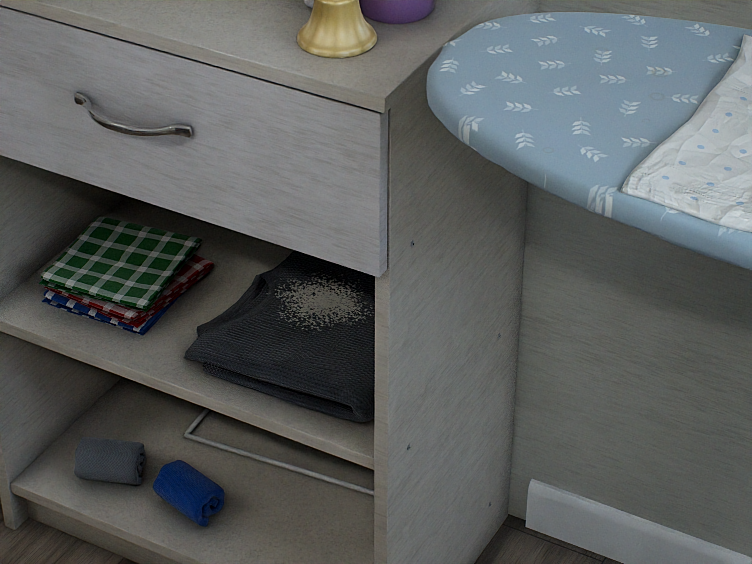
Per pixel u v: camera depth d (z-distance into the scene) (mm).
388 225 1862
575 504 2446
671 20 1796
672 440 2314
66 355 2249
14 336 2367
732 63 1724
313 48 1818
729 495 2315
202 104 1877
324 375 2111
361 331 2174
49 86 1977
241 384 2166
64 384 2511
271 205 1904
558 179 1572
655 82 1694
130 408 2589
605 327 2271
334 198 1854
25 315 2289
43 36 1941
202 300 2315
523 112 1648
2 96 2023
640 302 2222
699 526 2369
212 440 2532
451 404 2187
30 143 2041
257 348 2173
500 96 1672
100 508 2418
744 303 2146
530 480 2480
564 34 1771
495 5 1933
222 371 2175
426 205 1933
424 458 2157
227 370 2175
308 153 1839
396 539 2152
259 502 2429
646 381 2284
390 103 1765
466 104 1660
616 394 2320
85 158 2009
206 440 2521
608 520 2429
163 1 1915
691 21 1796
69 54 1936
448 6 1907
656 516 2398
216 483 2459
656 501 2384
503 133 1618
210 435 2541
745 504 2310
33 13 1927
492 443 2374
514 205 2182
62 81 1963
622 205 1537
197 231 2444
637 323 2242
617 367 2296
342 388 2093
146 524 2393
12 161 2251
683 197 1528
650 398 2295
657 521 2402
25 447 2468
